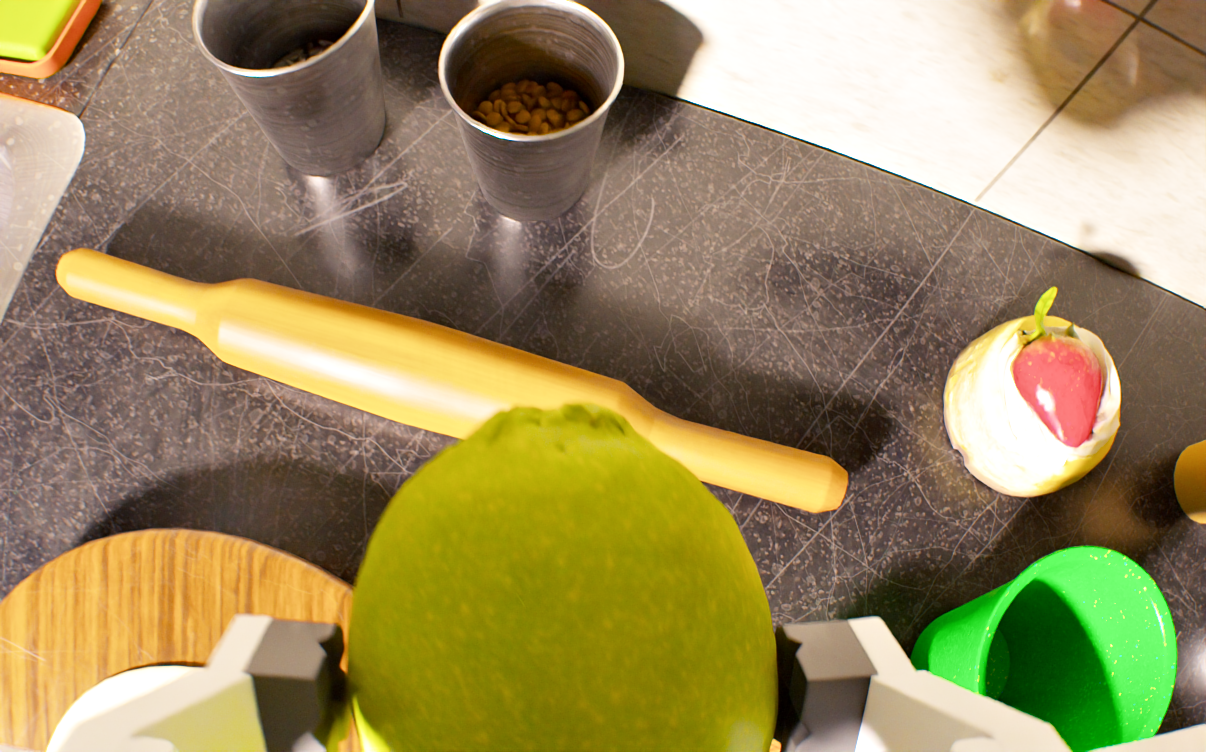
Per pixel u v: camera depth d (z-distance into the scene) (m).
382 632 0.104
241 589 0.321
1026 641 0.344
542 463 0.107
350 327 0.347
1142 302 0.415
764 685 0.106
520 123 0.379
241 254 0.395
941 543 0.376
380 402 0.348
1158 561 0.377
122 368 0.378
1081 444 0.334
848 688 0.106
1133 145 0.335
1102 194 0.375
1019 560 0.375
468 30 0.336
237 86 0.328
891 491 0.381
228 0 0.335
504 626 0.095
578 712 0.093
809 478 0.348
